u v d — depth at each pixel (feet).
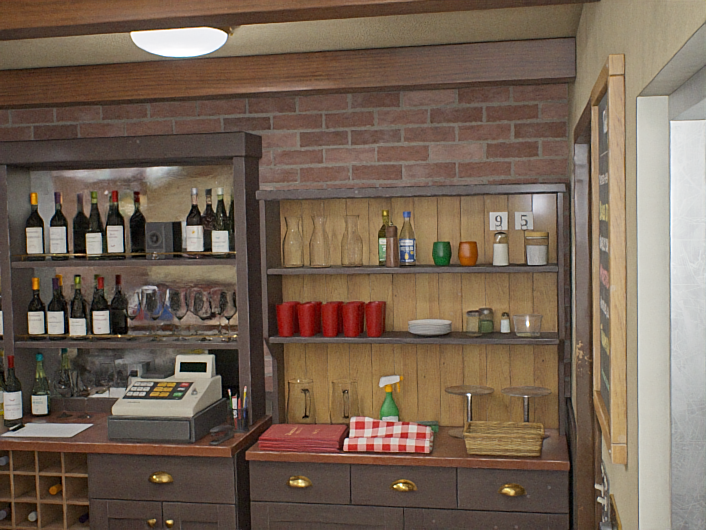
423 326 11.810
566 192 12.043
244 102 12.819
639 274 4.062
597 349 5.876
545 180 12.087
